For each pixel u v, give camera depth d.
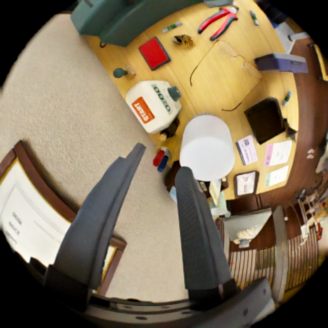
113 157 0.225
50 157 0.099
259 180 0.338
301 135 0.594
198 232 0.053
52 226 0.064
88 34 0.056
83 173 0.154
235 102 0.212
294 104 0.129
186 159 0.182
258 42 0.080
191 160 0.180
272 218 1.618
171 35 0.138
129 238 0.191
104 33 0.080
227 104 0.223
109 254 0.126
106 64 0.208
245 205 1.749
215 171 0.181
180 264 0.294
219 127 0.172
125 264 0.146
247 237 1.093
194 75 0.201
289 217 1.232
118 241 0.153
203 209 0.068
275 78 0.122
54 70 0.076
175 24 0.107
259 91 0.167
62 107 0.121
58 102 0.110
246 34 0.079
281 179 0.292
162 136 0.223
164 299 0.142
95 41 0.139
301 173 0.844
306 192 0.961
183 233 0.064
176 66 0.195
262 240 1.396
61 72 0.097
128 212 0.217
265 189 0.358
